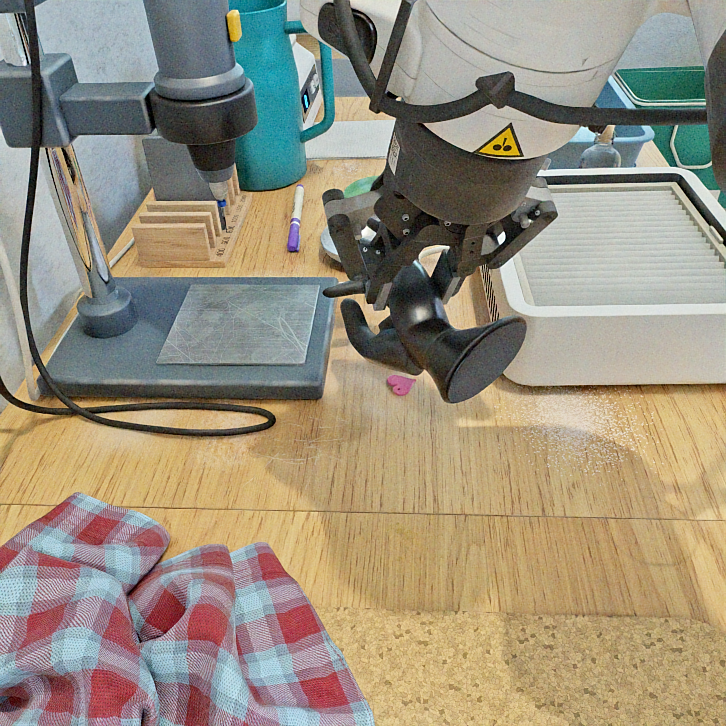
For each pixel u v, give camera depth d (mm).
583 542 422
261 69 737
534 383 517
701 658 359
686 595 392
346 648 370
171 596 365
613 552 416
